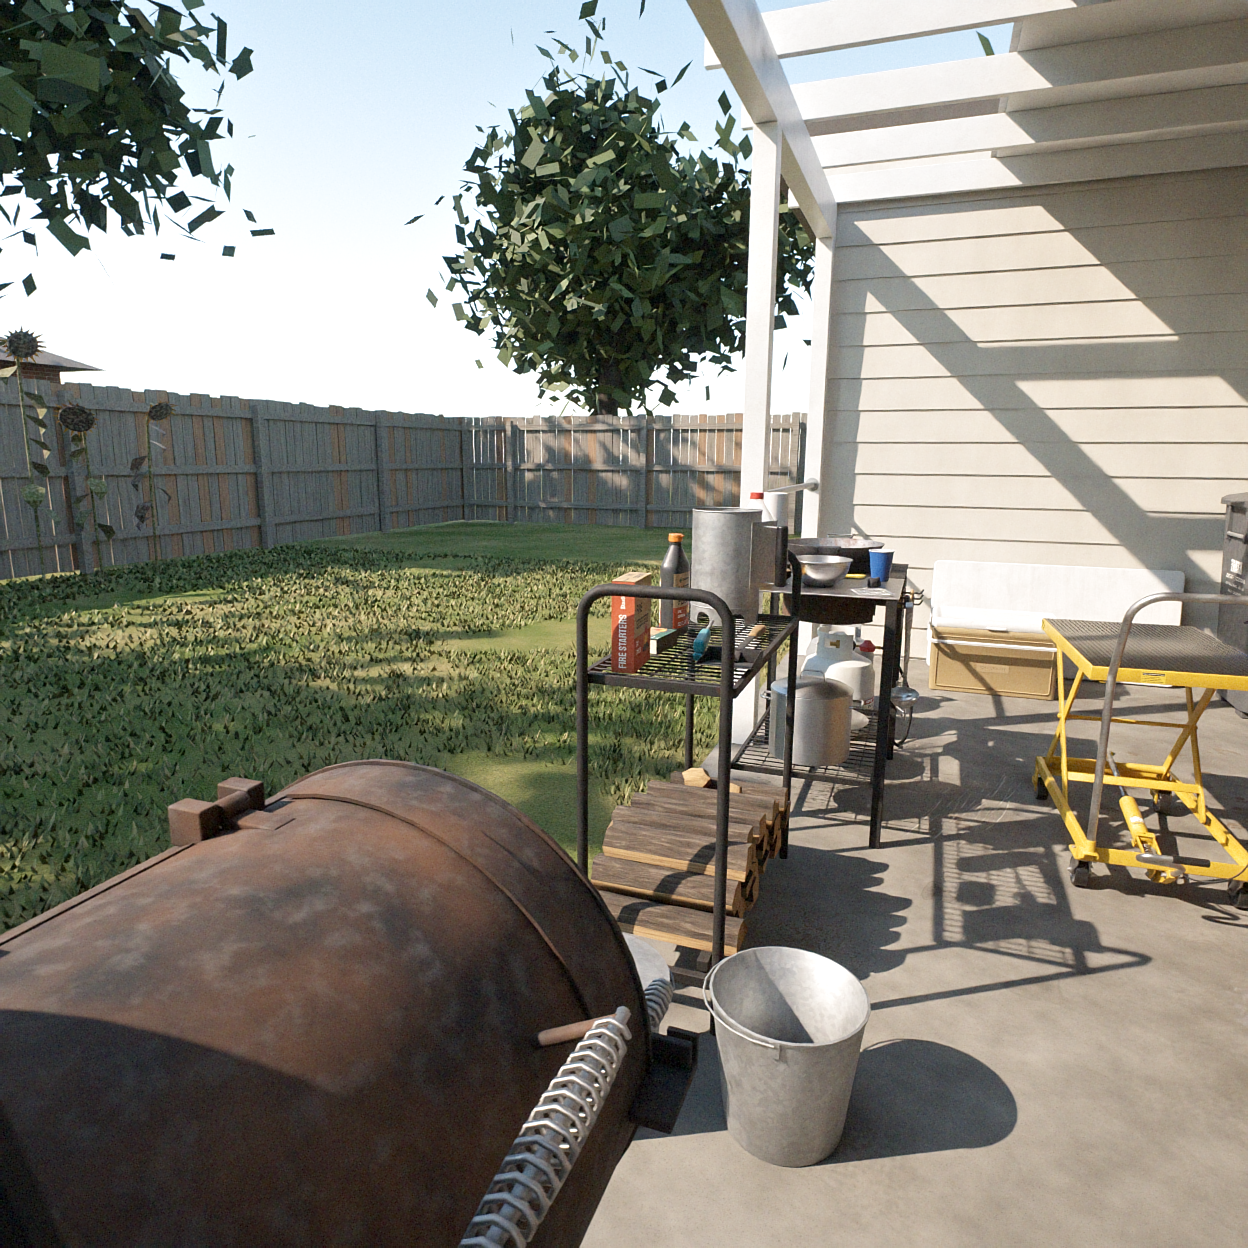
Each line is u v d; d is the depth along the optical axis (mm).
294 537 11069
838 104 3410
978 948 2043
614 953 635
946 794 2976
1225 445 4221
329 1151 388
